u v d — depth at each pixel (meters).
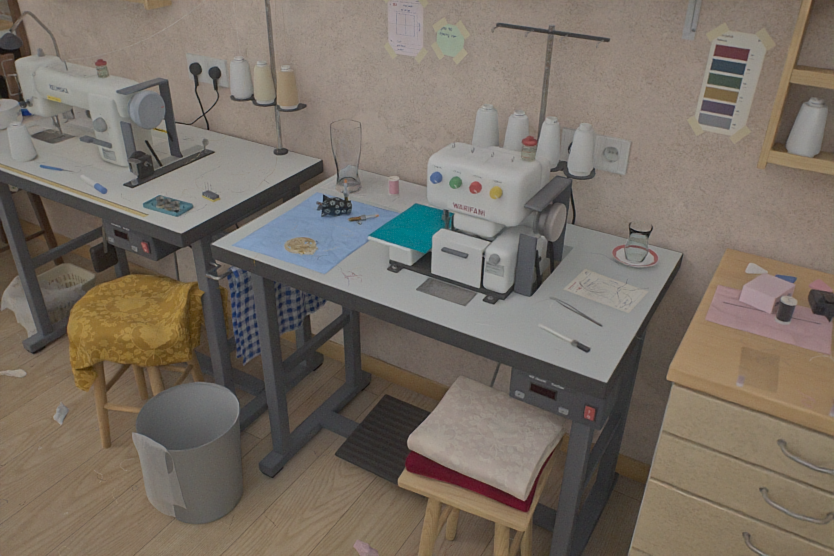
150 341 1.887
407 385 2.406
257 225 1.762
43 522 1.922
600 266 1.618
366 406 2.338
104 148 2.043
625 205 1.729
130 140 1.957
